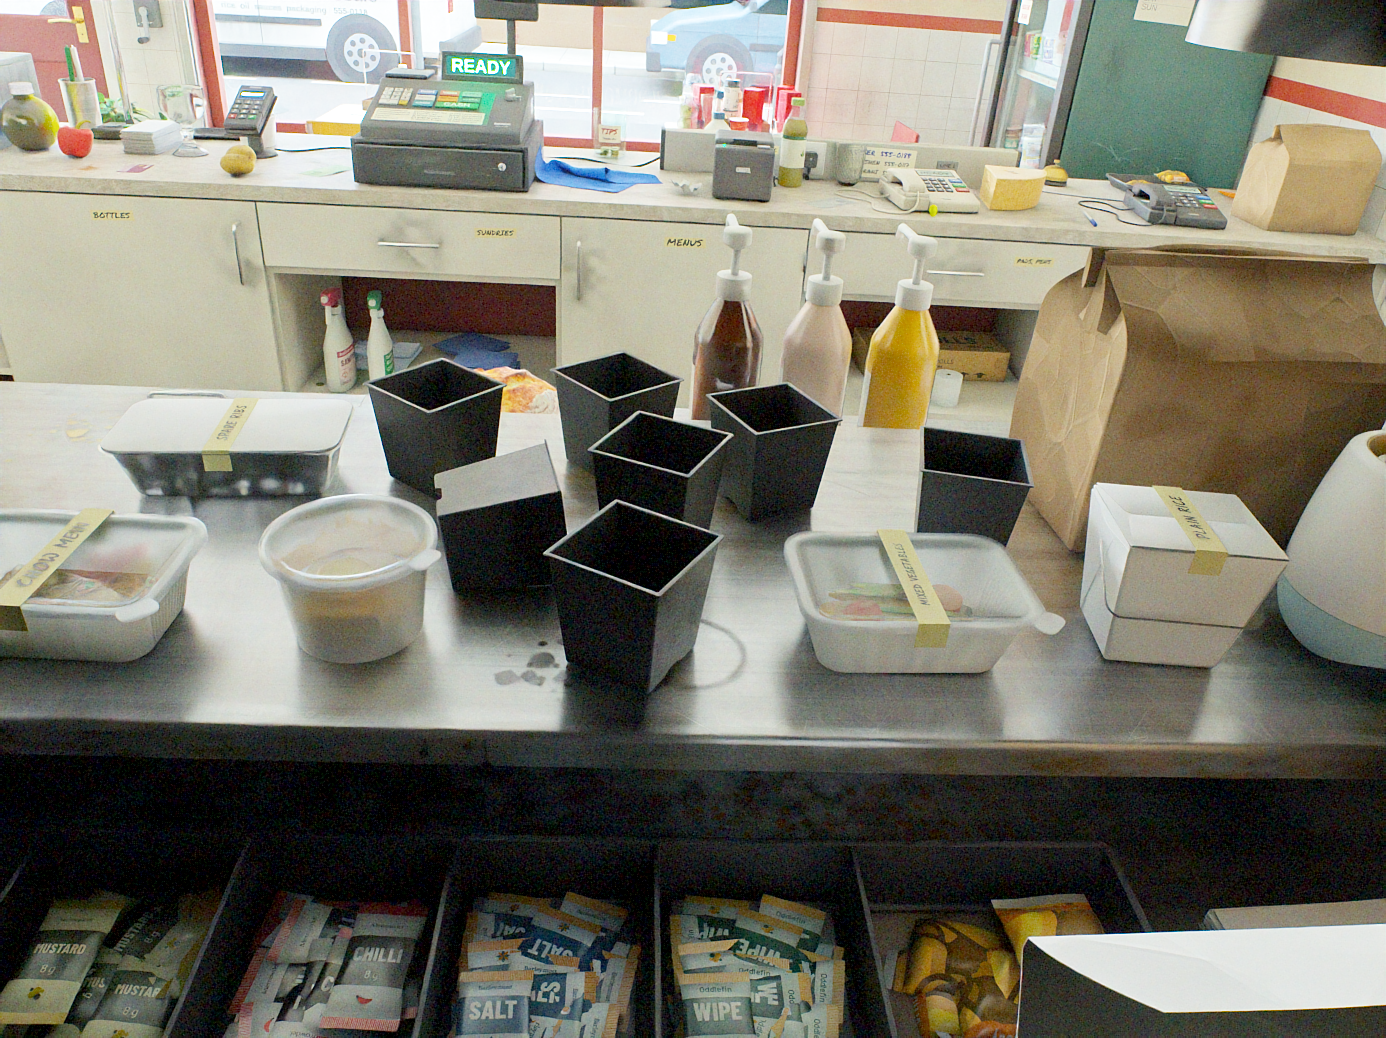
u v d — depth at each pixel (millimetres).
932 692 716
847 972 680
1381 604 717
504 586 788
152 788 790
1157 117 3107
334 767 823
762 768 677
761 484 884
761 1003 625
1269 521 897
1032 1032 278
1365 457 722
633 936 674
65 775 795
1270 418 844
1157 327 809
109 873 684
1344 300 870
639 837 690
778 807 817
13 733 637
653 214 2376
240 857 656
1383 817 847
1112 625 739
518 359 2944
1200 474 863
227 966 631
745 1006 618
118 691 663
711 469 826
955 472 891
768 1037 607
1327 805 856
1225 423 839
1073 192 2825
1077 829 816
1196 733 696
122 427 871
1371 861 803
